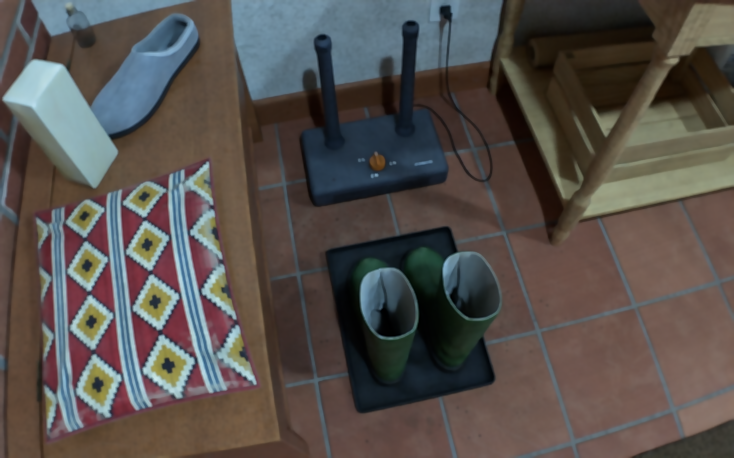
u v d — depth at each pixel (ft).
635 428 3.483
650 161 3.657
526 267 4.085
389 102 4.865
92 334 2.156
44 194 2.722
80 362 2.103
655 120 4.084
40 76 2.205
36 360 2.292
